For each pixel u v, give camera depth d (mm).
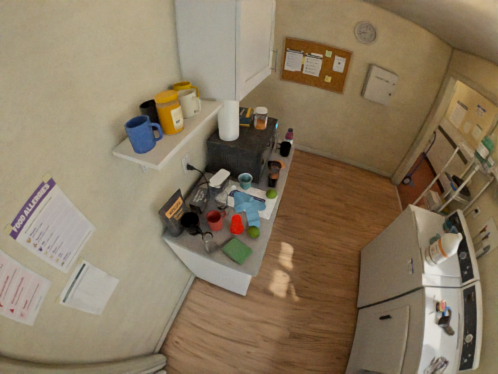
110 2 253
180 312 1352
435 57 1089
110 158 520
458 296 528
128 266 705
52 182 314
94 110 400
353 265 1679
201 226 992
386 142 2268
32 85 178
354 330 1200
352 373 813
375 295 1149
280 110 2626
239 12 472
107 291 566
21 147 199
